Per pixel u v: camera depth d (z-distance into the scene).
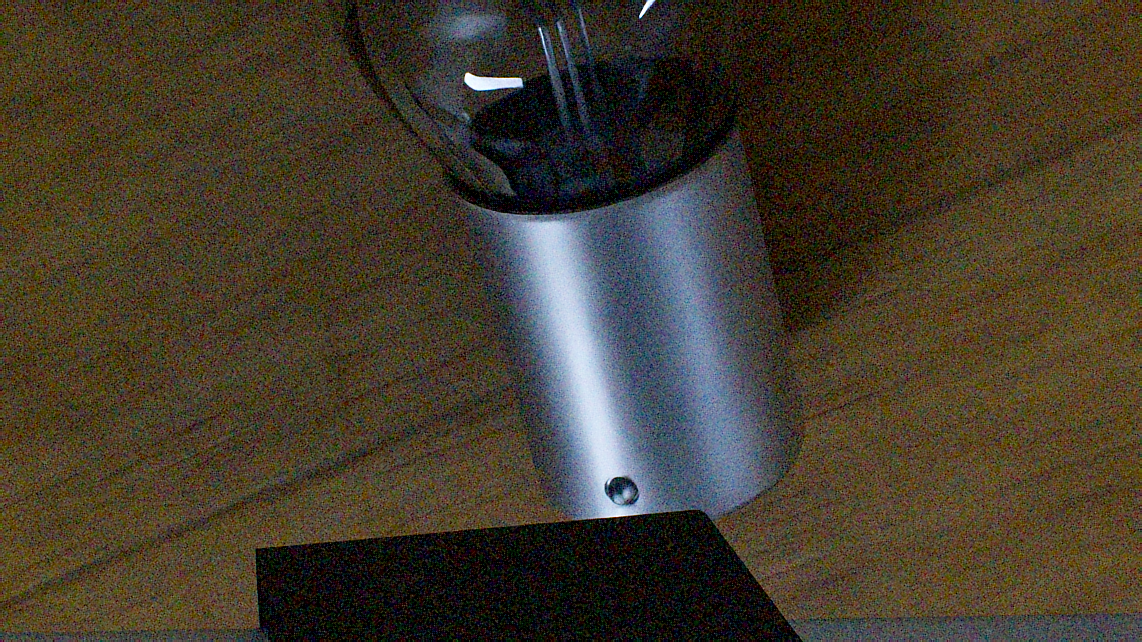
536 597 0.057
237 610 0.198
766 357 0.163
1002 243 0.168
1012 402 0.172
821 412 0.177
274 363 0.188
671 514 0.063
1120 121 0.162
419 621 0.056
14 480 0.199
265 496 0.193
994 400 0.172
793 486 0.180
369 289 0.183
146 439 0.194
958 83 0.164
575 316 0.158
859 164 0.168
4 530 0.202
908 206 0.169
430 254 0.180
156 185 0.185
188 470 0.194
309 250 0.183
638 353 0.159
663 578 0.058
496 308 0.162
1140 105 0.161
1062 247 0.167
